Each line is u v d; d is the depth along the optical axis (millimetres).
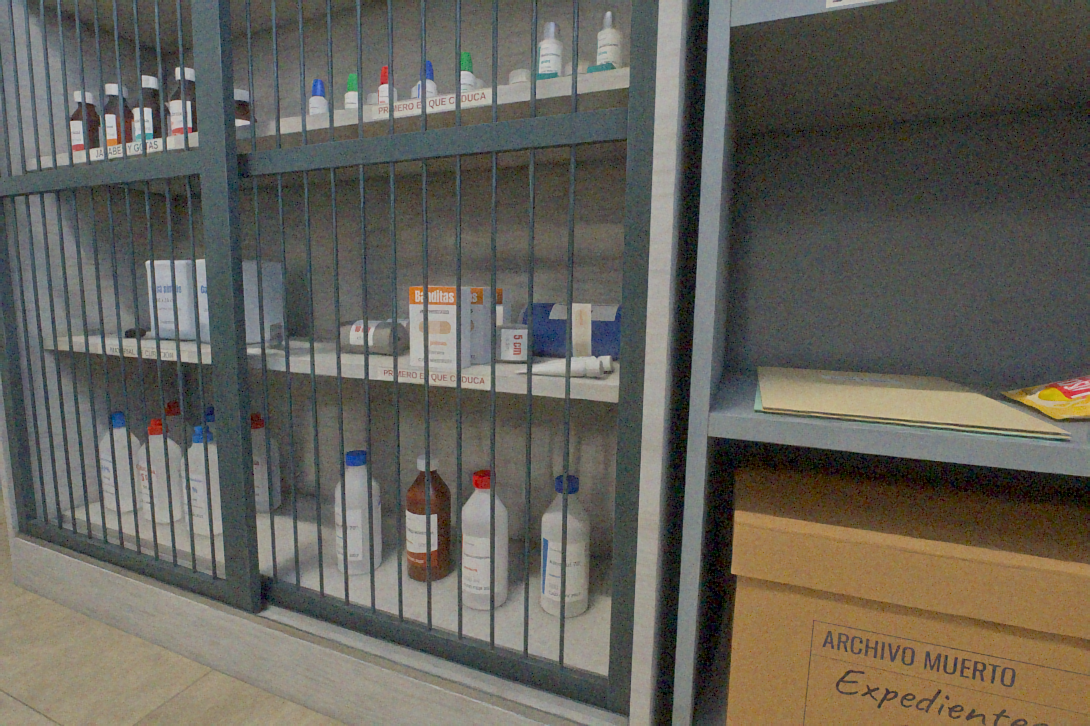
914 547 449
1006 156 635
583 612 735
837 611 480
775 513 517
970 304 665
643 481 494
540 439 913
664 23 442
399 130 686
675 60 442
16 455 936
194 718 684
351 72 976
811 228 724
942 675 455
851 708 485
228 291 684
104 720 676
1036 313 641
